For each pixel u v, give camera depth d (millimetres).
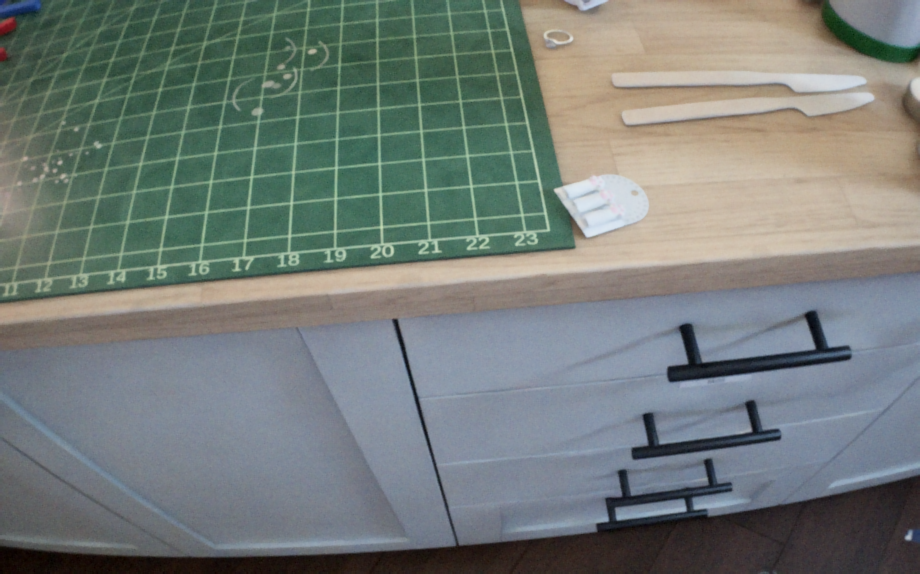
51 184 474
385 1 560
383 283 425
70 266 436
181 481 795
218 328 446
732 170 462
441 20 544
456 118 487
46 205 464
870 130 482
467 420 669
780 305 535
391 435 687
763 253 428
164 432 668
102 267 434
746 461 877
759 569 1167
